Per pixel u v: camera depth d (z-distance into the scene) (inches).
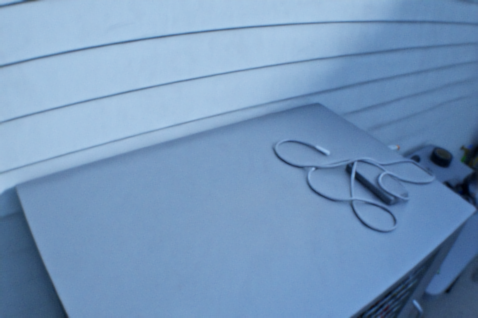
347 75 51.82
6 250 33.74
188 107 38.95
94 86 31.60
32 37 26.13
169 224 29.79
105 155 36.08
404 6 51.79
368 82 56.23
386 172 37.26
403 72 60.48
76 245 26.71
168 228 29.44
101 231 28.19
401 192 35.31
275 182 35.58
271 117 45.19
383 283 27.23
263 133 42.13
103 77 31.74
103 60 31.05
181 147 38.23
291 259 28.40
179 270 26.37
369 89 57.16
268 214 32.06
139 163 35.40
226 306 24.46
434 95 73.23
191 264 26.94
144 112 36.19
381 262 28.94
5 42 24.96
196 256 27.59
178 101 37.93
